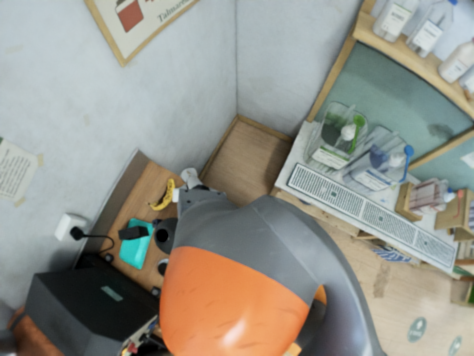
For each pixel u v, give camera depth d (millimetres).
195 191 369
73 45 323
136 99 627
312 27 778
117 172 706
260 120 1736
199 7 633
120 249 738
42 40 247
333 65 895
